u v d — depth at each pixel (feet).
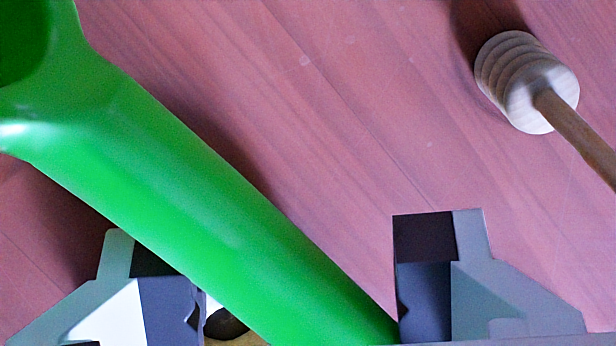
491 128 1.321
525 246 1.382
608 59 1.319
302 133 1.279
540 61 1.212
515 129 1.327
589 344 0.620
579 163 1.358
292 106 1.267
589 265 1.409
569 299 1.420
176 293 0.744
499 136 1.326
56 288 1.287
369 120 1.289
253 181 1.288
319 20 1.239
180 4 1.205
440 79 1.289
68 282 1.287
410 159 1.315
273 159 1.283
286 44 1.241
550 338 0.628
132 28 1.204
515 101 1.217
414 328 0.755
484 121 1.316
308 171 1.296
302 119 1.274
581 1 1.289
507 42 1.260
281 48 1.242
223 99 1.249
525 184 1.354
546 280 1.404
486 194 1.349
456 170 1.331
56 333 0.694
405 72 1.278
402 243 0.751
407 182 1.324
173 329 0.756
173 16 1.208
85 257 1.281
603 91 1.332
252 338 1.288
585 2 1.290
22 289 1.279
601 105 1.338
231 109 1.254
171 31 1.213
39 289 1.283
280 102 1.262
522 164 1.344
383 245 1.346
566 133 1.155
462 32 1.275
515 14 1.279
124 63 1.215
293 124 1.274
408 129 1.302
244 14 1.221
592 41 1.308
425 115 1.300
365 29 1.252
